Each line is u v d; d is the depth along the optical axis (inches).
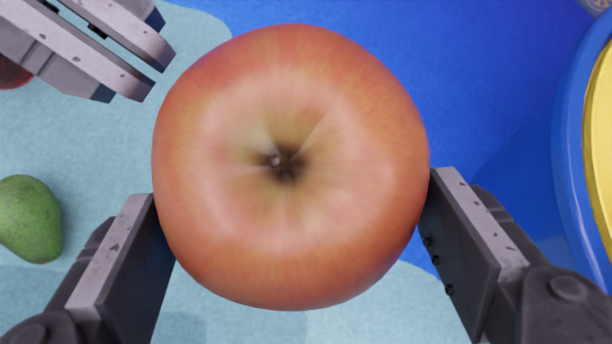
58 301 2.83
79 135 16.30
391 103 3.02
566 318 2.22
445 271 3.53
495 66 20.46
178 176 2.98
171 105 3.11
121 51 17.61
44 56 3.26
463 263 3.11
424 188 3.26
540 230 11.05
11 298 14.30
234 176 2.96
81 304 2.59
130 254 3.06
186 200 2.95
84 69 3.18
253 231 2.86
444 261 3.53
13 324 14.08
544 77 20.74
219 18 18.82
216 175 2.92
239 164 2.97
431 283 16.76
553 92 20.55
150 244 3.48
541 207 10.93
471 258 2.96
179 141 2.95
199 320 15.02
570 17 22.20
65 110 16.50
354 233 2.85
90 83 3.34
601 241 8.41
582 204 8.59
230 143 2.89
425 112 19.07
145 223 3.41
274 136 3.04
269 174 3.08
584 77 9.59
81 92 3.34
